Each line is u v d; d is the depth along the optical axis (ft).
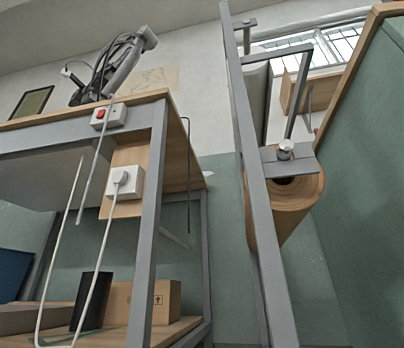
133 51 2.675
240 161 3.959
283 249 3.296
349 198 2.203
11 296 3.634
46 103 7.148
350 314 2.507
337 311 2.782
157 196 1.542
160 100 2.059
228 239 3.561
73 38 7.937
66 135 2.131
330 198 2.658
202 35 7.108
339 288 2.724
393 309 1.721
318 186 1.266
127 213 1.712
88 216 4.430
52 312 2.251
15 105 7.563
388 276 1.743
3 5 6.222
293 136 4.299
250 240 2.543
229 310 3.054
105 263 3.830
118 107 2.009
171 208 4.092
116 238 4.031
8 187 2.986
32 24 7.483
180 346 1.660
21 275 3.831
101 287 2.231
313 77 3.803
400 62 1.357
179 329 2.026
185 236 3.752
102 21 7.454
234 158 4.344
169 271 3.513
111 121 1.948
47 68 8.518
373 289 1.978
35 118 2.290
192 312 3.145
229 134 4.695
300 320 2.821
